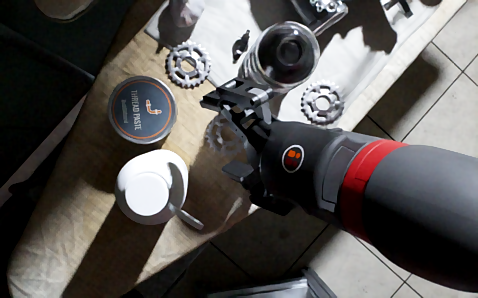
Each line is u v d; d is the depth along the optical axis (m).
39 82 1.257
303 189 0.421
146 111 0.797
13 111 1.256
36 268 0.864
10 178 1.749
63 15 0.689
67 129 1.758
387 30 0.896
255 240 1.822
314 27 0.807
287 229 1.830
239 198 0.887
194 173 0.879
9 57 0.996
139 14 0.863
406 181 0.379
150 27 0.863
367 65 0.895
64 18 0.694
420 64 1.848
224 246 1.814
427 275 0.378
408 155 0.394
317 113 0.887
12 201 1.517
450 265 0.357
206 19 0.871
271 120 0.524
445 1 0.904
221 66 0.875
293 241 1.833
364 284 1.859
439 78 1.856
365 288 1.860
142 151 0.870
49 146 1.756
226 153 0.878
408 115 1.851
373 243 0.405
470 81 1.865
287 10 0.881
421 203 0.366
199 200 0.882
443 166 0.374
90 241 0.868
